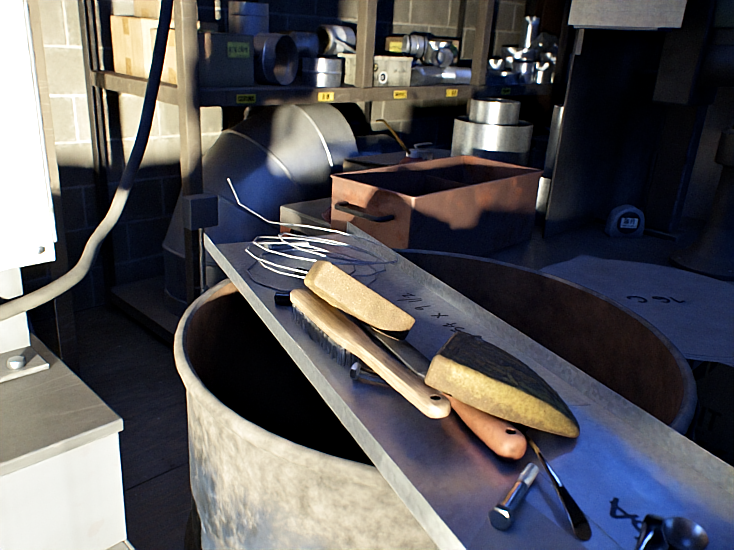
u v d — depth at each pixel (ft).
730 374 6.317
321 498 1.756
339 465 1.660
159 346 8.290
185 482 5.873
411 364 2.100
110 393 7.192
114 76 7.604
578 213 4.889
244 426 1.796
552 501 1.564
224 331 2.839
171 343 8.007
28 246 1.711
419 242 3.628
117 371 7.647
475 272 3.319
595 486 1.623
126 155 8.997
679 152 4.617
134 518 5.421
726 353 2.971
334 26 8.964
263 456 1.823
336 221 3.951
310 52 8.590
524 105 15.523
